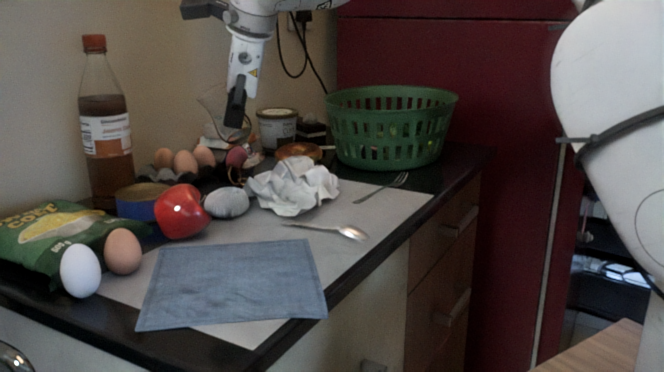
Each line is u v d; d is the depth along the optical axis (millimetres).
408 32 1389
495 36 1289
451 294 1246
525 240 1390
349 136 1075
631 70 336
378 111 1016
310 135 1306
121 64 974
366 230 814
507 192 1379
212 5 831
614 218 370
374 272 824
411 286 988
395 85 1318
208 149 1043
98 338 568
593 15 357
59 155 898
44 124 866
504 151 1354
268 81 1359
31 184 863
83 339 583
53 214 741
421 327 1082
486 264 1461
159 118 1071
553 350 1436
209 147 1124
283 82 1416
